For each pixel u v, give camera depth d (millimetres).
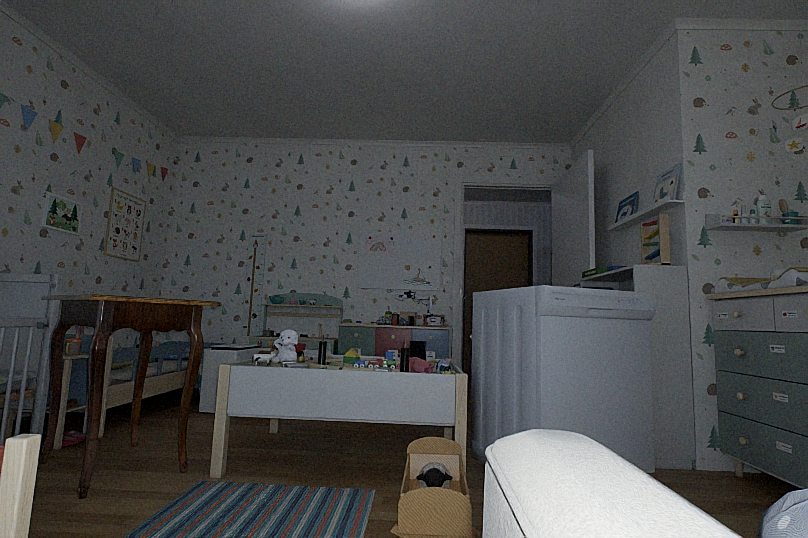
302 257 4120
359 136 4128
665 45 2569
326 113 3688
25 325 1996
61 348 1976
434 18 2486
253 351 3274
